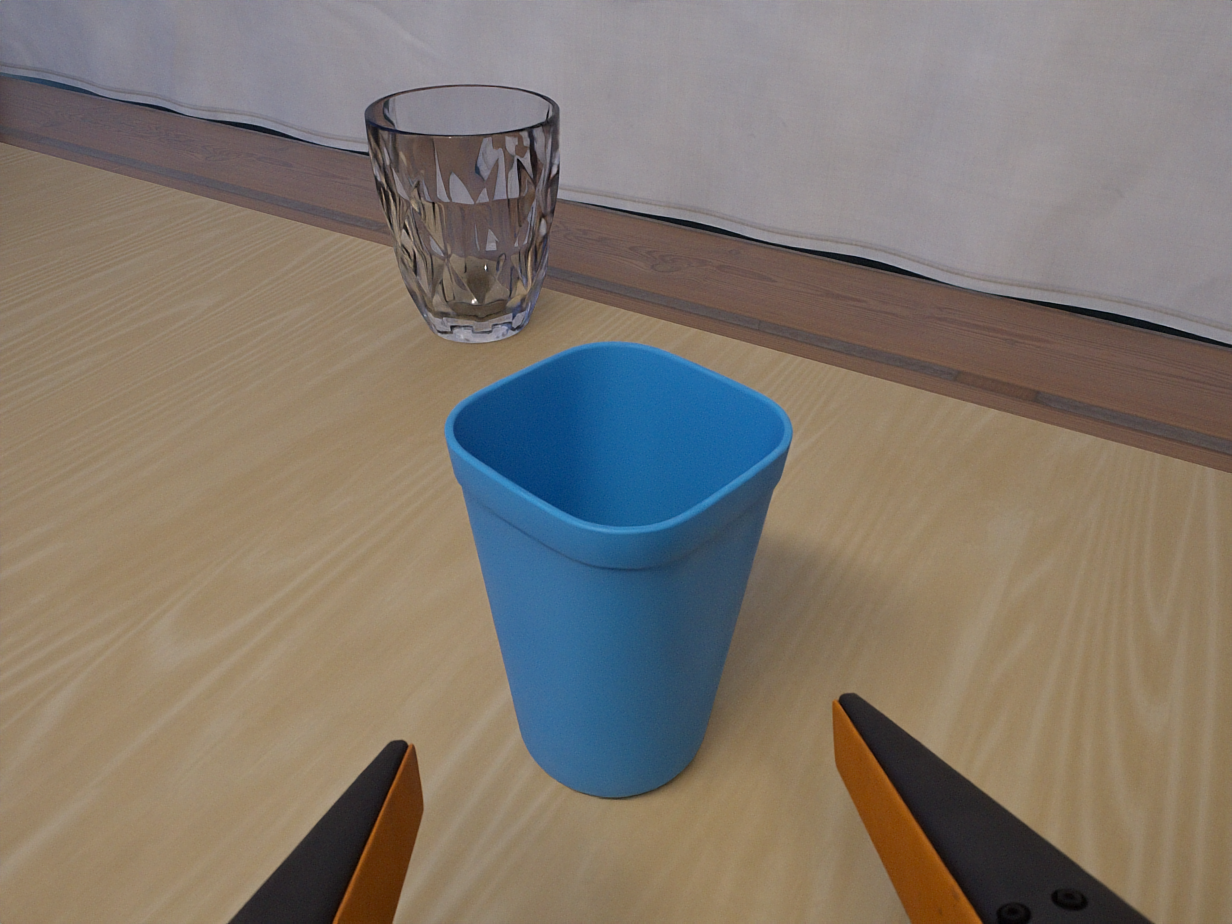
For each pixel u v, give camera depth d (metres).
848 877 0.227
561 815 0.240
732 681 0.277
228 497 0.345
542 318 0.466
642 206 0.590
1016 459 0.373
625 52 0.545
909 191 0.507
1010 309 0.488
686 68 0.535
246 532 0.329
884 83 0.488
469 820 0.238
